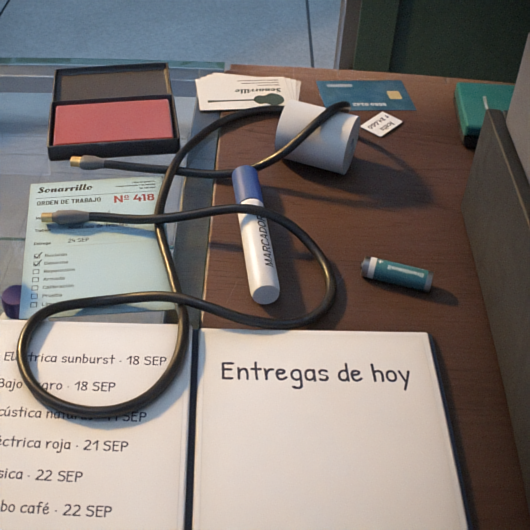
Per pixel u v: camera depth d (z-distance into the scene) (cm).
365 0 178.7
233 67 76.4
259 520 40.9
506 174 48.7
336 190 62.1
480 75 185.3
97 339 49.9
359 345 49.5
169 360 48.5
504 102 66.7
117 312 52.9
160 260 56.5
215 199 61.4
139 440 44.4
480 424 45.8
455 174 63.5
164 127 66.2
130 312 53.0
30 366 48.3
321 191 62.0
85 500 41.7
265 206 60.7
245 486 42.5
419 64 187.8
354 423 45.2
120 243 57.8
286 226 56.3
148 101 69.2
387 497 41.7
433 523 40.4
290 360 48.7
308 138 61.3
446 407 46.5
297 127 61.5
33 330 49.9
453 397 47.4
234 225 59.2
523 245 45.1
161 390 46.2
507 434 45.2
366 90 72.8
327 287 53.5
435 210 60.2
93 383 47.4
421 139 67.1
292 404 46.3
